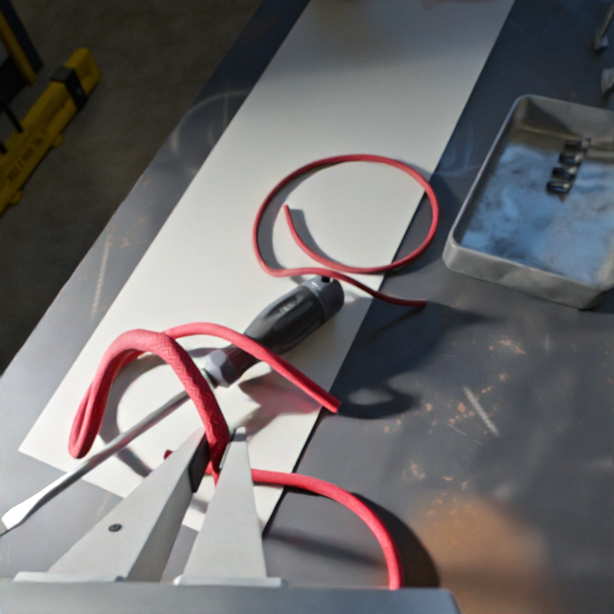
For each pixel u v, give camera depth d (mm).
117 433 312
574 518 267
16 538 297
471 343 309
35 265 1550
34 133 1637
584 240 321
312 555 275
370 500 282
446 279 327
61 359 337
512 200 338
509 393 295
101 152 1692
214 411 159
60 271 1531
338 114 387
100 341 337
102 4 1981
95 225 1581
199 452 155
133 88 1787
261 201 365
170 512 129
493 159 346
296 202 361
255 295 337
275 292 336
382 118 381
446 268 330
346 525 279
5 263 1566
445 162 361
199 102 410
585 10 400
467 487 279
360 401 304
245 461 146
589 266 314
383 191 356
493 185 344
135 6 1953
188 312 338
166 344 160
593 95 368
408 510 278
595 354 298
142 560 107
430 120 375
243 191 370
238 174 376
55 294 1502
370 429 297
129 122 1728
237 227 359
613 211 327
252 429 303
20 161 1625
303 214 357
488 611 256
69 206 1621
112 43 1889
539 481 276
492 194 342
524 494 274
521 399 293
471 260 309
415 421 295
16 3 2046
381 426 297
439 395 299
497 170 348
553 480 275
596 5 400
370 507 281
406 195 353
